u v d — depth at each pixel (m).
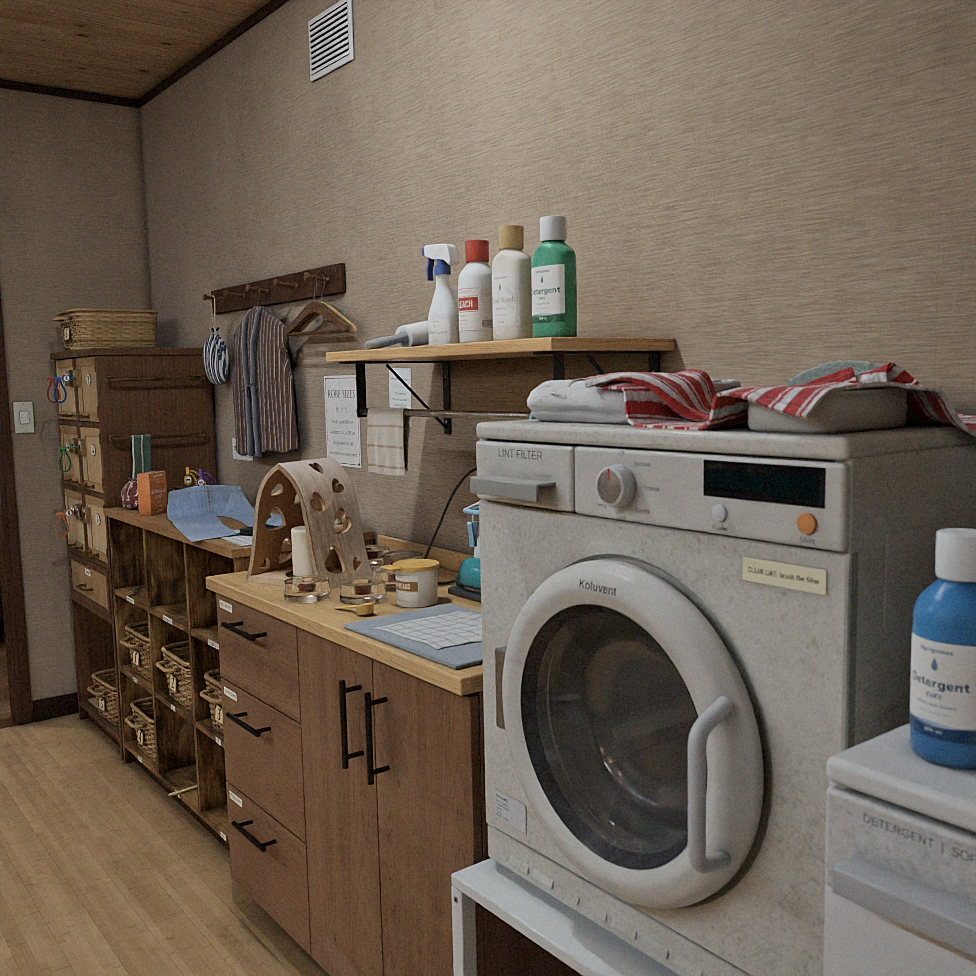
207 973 2.185
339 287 2.711
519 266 1.725
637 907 1.266
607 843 1.264
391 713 1.743
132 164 3.916
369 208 2.584
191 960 2.236
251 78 3.083
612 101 1.854
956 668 0.833
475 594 2.051
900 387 1.045
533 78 2.026
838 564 0.987
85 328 3.507
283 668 2.095
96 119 3.821
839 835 0.872
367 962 1.898
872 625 1.016
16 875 2.642
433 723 1.634
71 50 3.310
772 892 1.089
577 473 1.279
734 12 1.617
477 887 1.473
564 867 1.388
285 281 2.973
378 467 2.159
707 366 1.725
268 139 3.024
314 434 2.944
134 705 3.316
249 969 2.197
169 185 3.725
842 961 0.888
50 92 3.705
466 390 2.306
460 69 2.220
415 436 2.499
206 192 3.446
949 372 1.380
